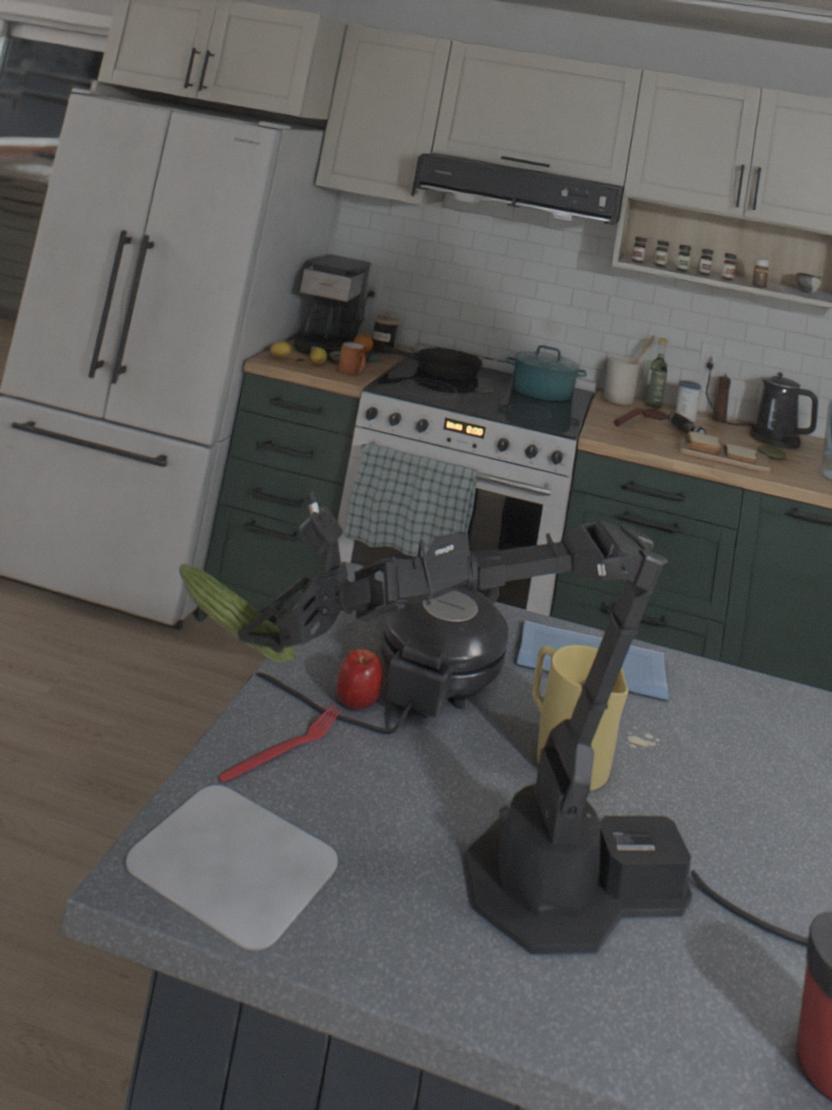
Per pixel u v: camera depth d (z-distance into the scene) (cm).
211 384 311.2
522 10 391.2
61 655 285.3
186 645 300.7
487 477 294.6
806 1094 98.0
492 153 350.6
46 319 324.5
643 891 118.6
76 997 183.0
